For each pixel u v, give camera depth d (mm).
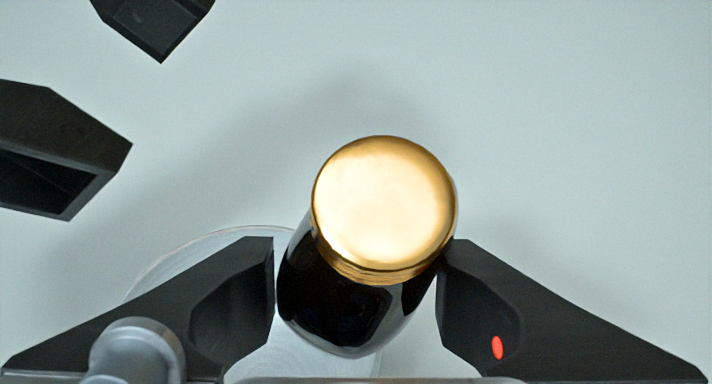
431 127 517
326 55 595
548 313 138
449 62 574
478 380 92
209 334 148
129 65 612
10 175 129
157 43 172
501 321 147
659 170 467
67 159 115
